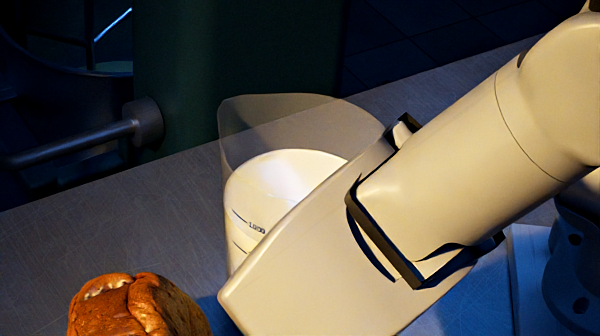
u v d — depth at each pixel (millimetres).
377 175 608
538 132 547
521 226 955
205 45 1160
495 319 901
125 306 747
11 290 886
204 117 1218
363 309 606
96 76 1408
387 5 2922
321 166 852
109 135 1248
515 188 568
